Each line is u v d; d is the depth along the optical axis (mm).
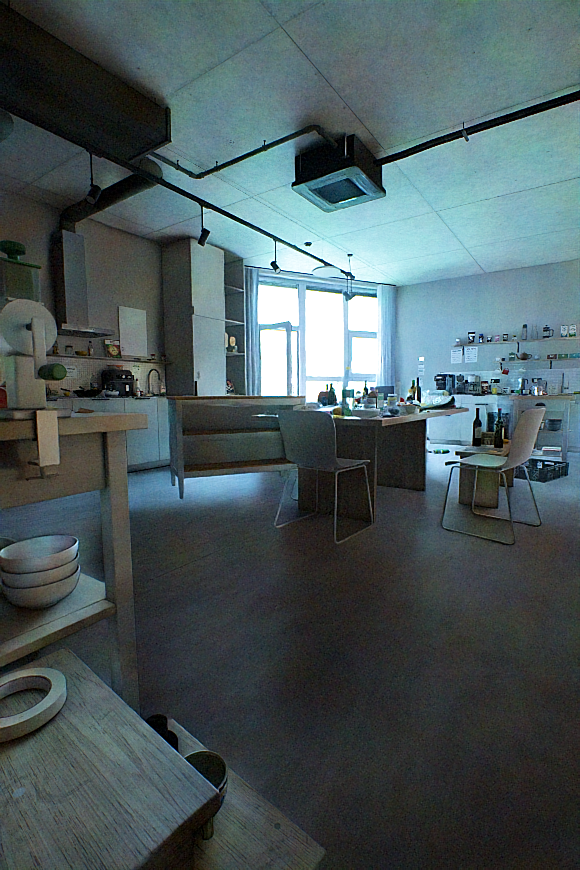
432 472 4838
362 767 1018
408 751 1063
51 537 895
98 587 906
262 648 1508
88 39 2405
